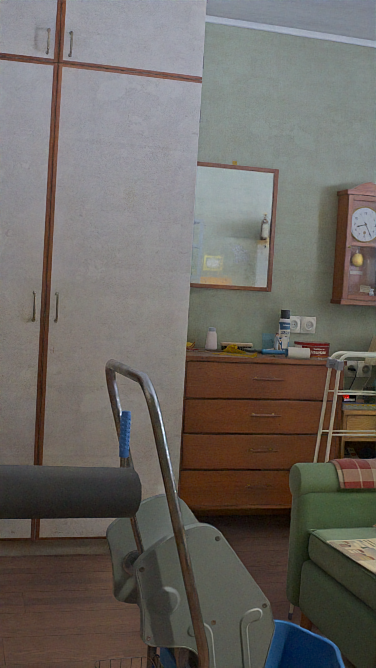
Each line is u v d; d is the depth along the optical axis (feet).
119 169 10.993
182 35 11.076
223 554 5.070
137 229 11.116
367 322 14.259
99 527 11.284
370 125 14.005
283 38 13.493
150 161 11.092
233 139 13.402
